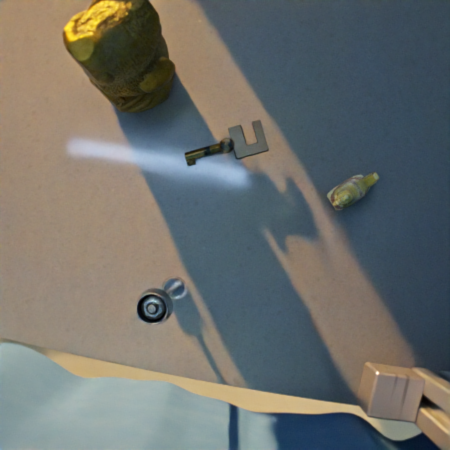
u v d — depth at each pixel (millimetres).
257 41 422
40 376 370
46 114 420
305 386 412
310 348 413
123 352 413
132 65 317
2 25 423
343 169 419
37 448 260
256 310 414
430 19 424
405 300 415
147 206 417
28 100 420
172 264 416
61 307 414
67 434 281
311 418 399
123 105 397
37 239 416
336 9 424
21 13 423
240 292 415
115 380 402
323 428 376
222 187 418
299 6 424
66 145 419
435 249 417
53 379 379
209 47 422
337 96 421
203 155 412
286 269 416
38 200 417
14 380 339
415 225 417
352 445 340
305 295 415
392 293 415
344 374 413
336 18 423
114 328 414
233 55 422
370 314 415
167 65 349
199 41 422
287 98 421
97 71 304
